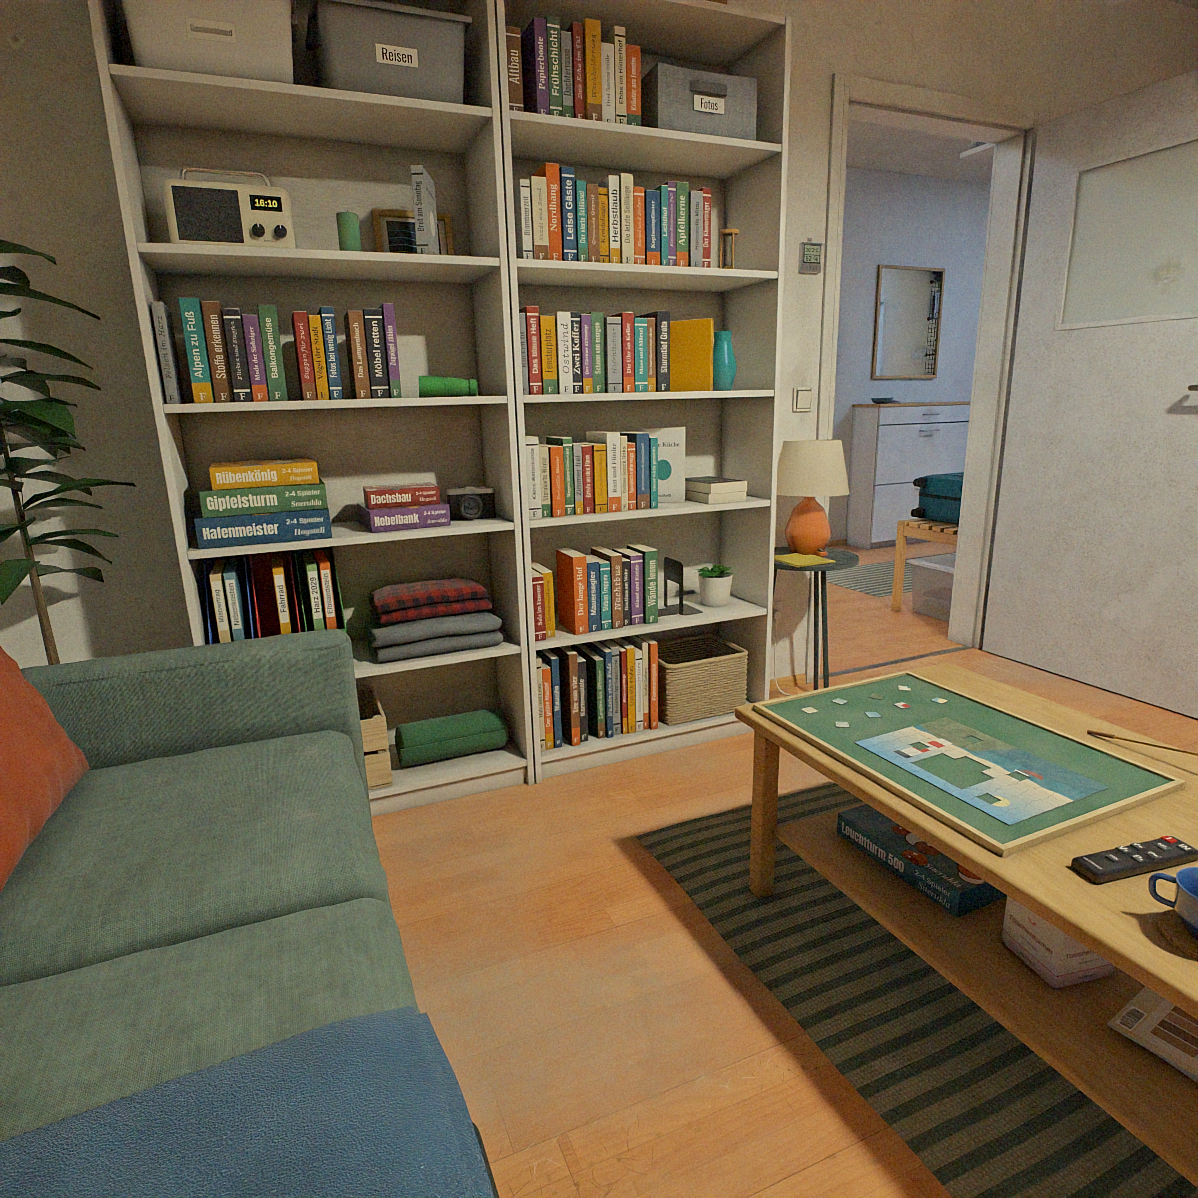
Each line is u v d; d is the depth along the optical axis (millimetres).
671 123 1900
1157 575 2481
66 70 1623
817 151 2375
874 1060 1214
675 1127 1117
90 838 1135
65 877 1038
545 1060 1239
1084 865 975
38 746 1155
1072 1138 1072
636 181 2149
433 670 2245
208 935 982
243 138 1760
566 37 1766
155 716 1445
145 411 1827
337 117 1684
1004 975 1162
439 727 2109
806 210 2407
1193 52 2914
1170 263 2336
